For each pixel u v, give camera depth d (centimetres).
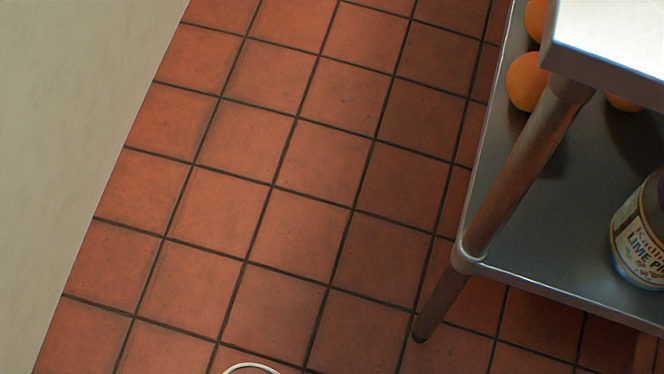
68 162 126.5
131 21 131.3
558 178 102.8
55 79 110.6
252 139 150.3
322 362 140.1
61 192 127.8
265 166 148.9
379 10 158.1
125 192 147.8
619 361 140.2
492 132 104.3
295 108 152.0
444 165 149.1
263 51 155.2
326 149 149.8
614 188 102.5
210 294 143.1
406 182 148.2
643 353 140.5
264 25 156.8
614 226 97.1
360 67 154.5
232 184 148.1
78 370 139.9
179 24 157.0
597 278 99.4
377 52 155.2
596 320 142.0
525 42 108.1
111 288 143.3
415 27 156.8
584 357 140.3
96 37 119.4
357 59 154.8
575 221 101.3
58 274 138.5
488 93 153.1
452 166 149.3
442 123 151.4
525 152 73.4
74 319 142.0
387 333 141.3
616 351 140.6
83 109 124.9
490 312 142.3
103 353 140.6
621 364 140.0
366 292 143.1
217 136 150.5
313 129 150.8
